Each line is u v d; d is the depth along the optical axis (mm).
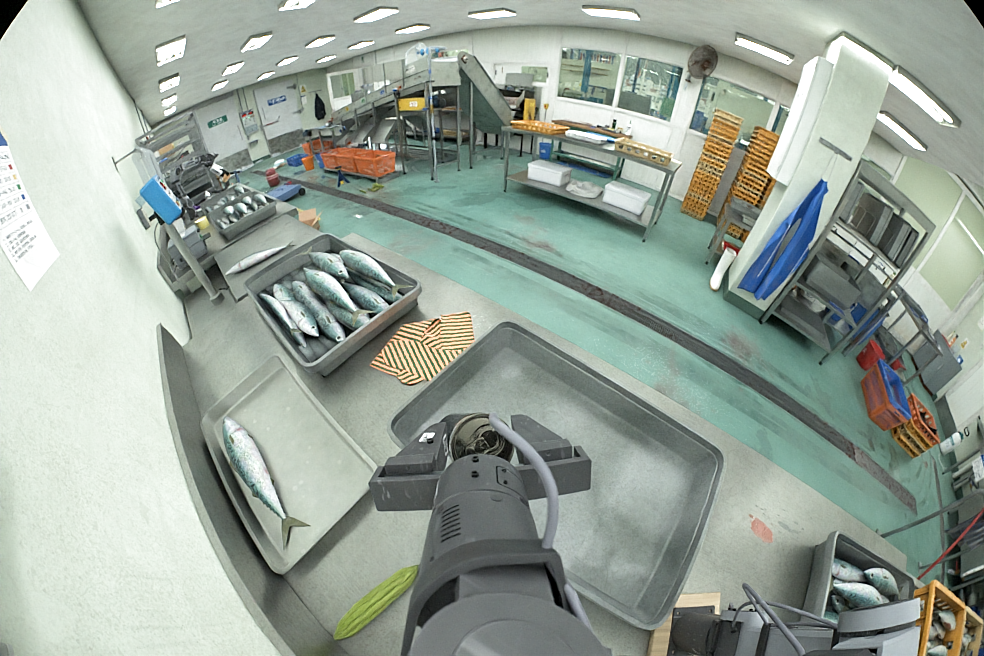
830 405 1505
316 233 1054
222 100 4239
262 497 398
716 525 413
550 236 2722
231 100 4454
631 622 276
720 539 394
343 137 4157
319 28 2173
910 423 1019
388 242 2579
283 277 829
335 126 4431
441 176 3892
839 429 1357
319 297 761
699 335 1932
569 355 577
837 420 1410
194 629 119
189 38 808
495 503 124
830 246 1561
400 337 685
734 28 1200
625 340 1863
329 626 298
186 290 973
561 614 67
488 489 136
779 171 1324
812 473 1178
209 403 530
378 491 171
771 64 1557
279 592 289
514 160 4611
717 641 206
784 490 436
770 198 1695
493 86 3431
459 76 2913
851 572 242
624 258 2547
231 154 5463
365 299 695
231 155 5479
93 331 226
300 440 501
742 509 425
